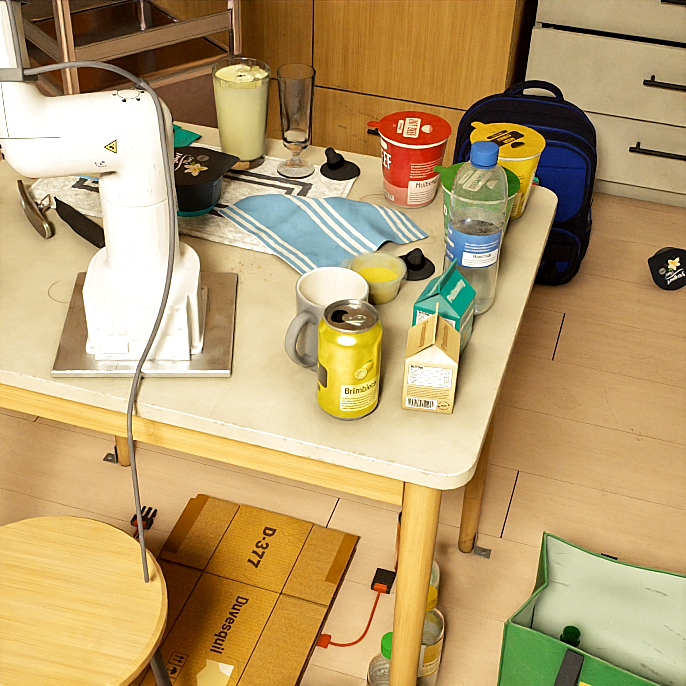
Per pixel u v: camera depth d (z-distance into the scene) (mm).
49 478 2096
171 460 2144
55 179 1546
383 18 2709
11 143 1079
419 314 1231
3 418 2224
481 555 1975
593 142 2486
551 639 1474
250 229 1456
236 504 2018
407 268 1391
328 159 1567
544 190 1573
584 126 2477
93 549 1375
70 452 2153
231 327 1281
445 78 2751
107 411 1280
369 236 1434
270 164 1599
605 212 2934
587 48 2712
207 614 1819
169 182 1108
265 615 1822
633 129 2839
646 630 1681
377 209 1481
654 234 2854
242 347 1268
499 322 1321
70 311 1296
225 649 1766
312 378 1228
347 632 1836
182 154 1489
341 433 1158
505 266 1417
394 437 1156
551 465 2166
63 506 2040
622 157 2893
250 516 1995
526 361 2422
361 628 1844
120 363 1223
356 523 2029
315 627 1806
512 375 2382
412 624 1325
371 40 2752
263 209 1487
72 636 1271
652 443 2225
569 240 2570
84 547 1377
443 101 2789
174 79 2421
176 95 2453
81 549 1374
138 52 2341
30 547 1374
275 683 1719
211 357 1236
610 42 2686
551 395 2334
